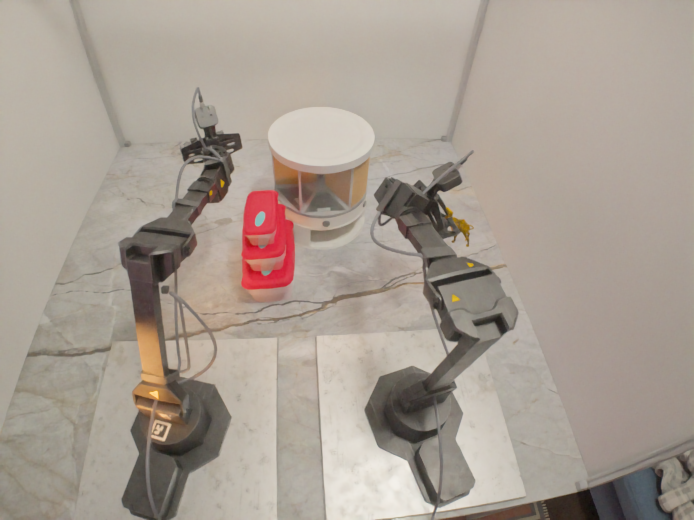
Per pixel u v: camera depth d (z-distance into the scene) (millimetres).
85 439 746
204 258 1099
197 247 1124
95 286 1008
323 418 814
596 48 713
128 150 1419
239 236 1162
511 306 494
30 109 882
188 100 1343
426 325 1000
